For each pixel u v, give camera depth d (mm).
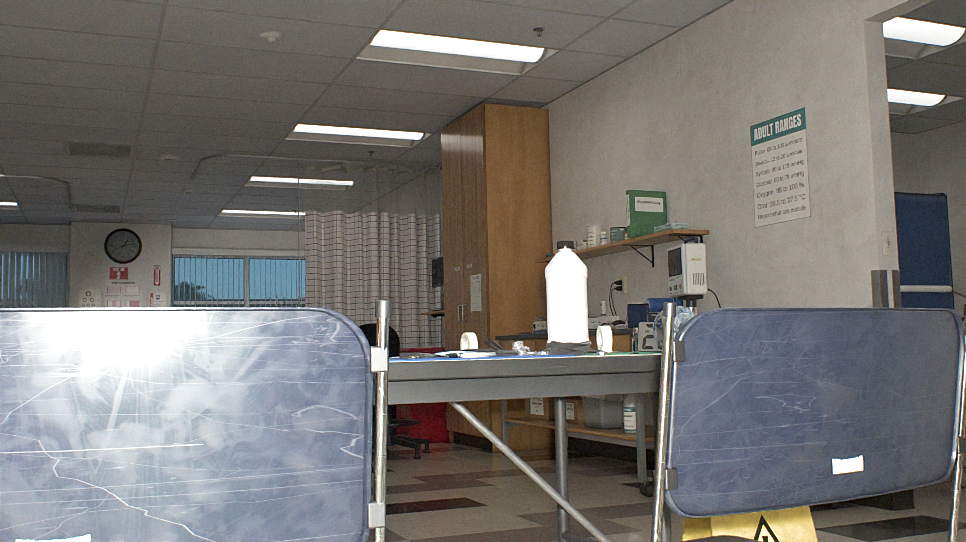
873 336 1059
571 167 7006
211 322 715
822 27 4594
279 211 12576
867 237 4312
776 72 4904
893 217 4307
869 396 1063
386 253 9351
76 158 8964
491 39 5819
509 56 6204
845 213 4441
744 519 2119
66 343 677
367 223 9406
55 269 13211
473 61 6397
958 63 6525
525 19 5479
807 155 4679
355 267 9320
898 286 4279
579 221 6881
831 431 1034
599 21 5540
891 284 4266
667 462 953
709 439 970
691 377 959
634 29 5692
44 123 7603
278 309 733
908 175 8656
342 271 9171
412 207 10488
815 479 1027
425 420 7749
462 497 4832
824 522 3916
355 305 9289
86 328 681
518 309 7113
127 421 695
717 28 5376
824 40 4581
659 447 945
